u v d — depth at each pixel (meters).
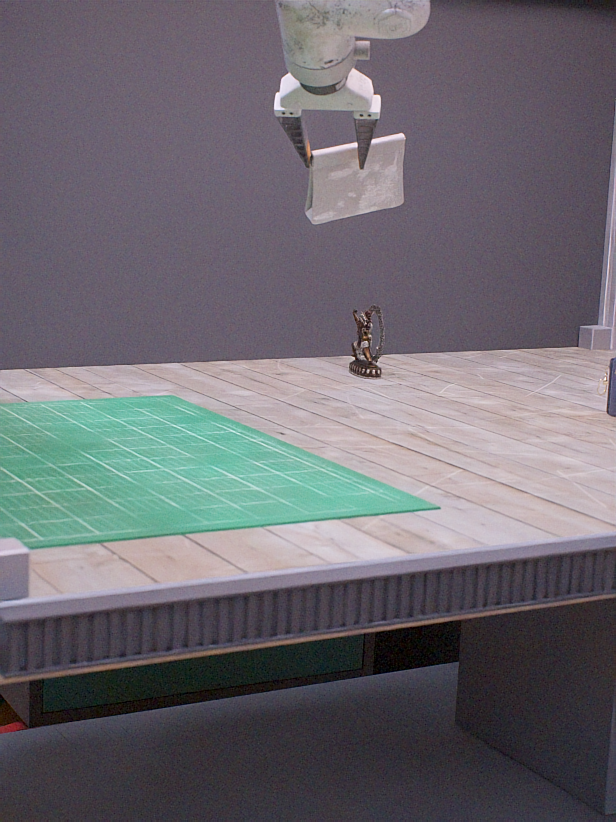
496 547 1.314
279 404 1.920
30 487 1.430
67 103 2.058
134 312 2.161
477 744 2.166
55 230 2.082
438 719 2.252
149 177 2.134
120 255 2.135
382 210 2.327
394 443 1.715
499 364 2.331
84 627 1.105
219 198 2.192
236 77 2.170
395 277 2.361
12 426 1.702
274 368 2.198
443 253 2.395
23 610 1.095
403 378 2.161
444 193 2.376
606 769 1.946
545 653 2.044
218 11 2.139
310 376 2.142
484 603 1.284
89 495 1.411
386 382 2.121
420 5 1.505
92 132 2.082
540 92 2.429
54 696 2.420
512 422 1.870
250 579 1.194
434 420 1.861
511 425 1.851
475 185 2.401
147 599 1.133
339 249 2.303
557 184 2.478
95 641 1.111
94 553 1.234
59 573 1.176
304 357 2.308
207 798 1.956
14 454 1.564
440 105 2.343
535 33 2.404
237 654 2.558
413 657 2.845
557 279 2.513
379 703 2.304
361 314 2.165
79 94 2.063
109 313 2.143
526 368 2.303
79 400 1.874
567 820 1.938
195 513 1.363
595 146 2.501
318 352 2.318
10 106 2.021
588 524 1.396
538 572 1.303
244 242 2.224
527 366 2.323
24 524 1.302
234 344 2.247
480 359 2.373
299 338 2.298
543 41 2.414
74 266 2.105
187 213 2.172
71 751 2.081
